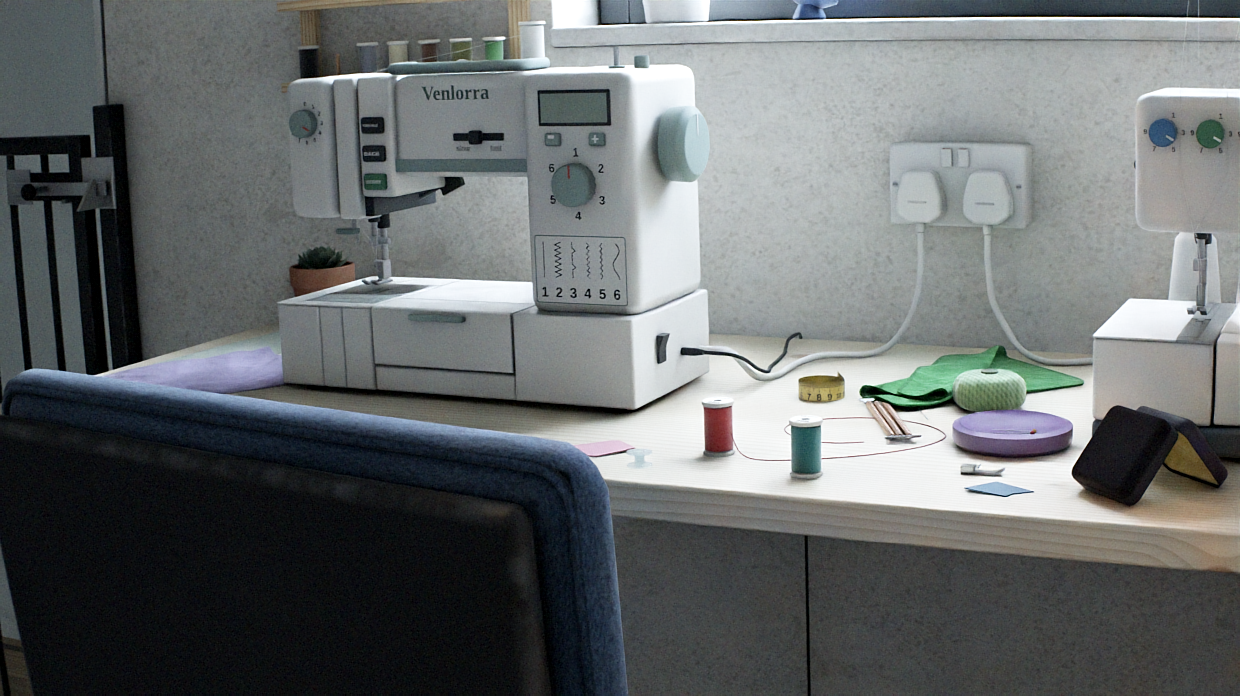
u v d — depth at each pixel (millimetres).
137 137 2284
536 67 1586
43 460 924
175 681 908
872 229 1850
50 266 2363
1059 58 1723
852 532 1251
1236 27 1618
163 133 2262
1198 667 1773
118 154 2279
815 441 1309
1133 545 1157
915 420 1482
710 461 1375
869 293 1866
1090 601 1815
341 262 2074
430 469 793
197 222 2263
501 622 755
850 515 1249
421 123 1611
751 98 1884
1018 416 1422
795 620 1979
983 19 1735
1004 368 1666
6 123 3351
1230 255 1681
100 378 948
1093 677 1829
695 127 1545
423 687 795
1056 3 1825
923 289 1837
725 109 1900
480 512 747
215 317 2279
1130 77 1694
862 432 1448
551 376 1566
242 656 867
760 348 1823
